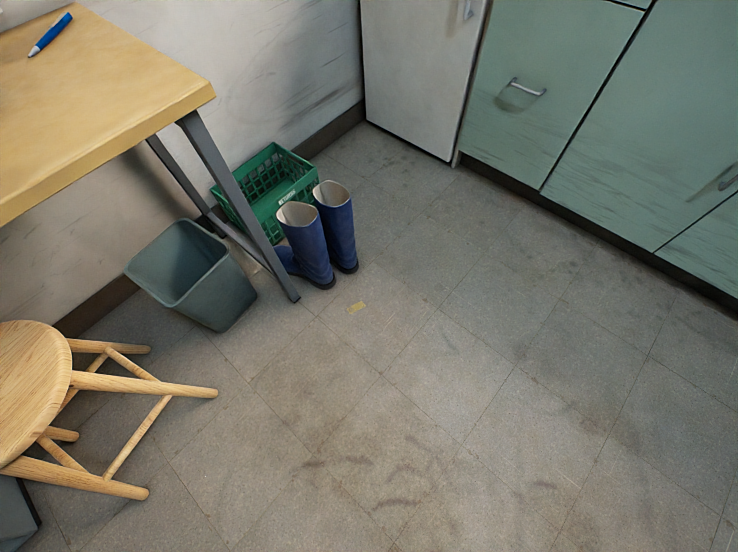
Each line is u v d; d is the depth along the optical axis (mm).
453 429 893
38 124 432
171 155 912
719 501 782
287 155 1230
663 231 942
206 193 1145
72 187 824
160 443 908
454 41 977
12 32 580
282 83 1116
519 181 1240
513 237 1191
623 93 782
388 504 816
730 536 747
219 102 988
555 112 922
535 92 890
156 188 997
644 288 1069
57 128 425
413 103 1253
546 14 777
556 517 786
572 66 816
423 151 1434
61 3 624
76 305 1017
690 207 851
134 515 827
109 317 1108
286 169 1364
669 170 826
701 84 676
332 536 789
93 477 700
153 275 940
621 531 765
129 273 846
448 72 1062
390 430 899
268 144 1226
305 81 1183
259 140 1184
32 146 409
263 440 901
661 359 955
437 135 1283
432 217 1253
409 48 1097
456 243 1189
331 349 1018
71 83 479
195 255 1033
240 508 826
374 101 1389
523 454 855
